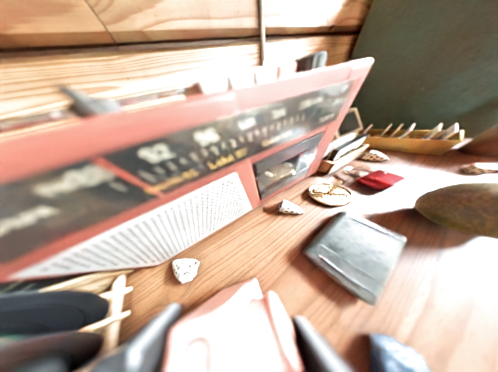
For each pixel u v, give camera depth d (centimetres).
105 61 12.7
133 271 15.2
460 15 19.4
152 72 15.0
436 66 23.5
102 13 11.0
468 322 7.8
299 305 9.9
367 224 12.3
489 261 9.7
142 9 12.0
